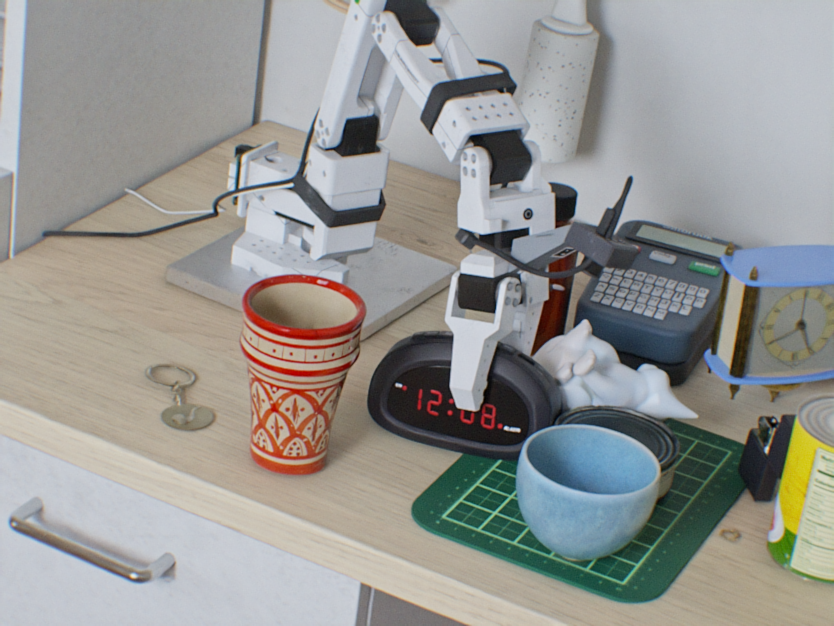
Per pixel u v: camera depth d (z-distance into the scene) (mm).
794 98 1764
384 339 1649
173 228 1746
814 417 1415
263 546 1450
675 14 1786
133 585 1517
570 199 1604
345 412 1544
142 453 1460
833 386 1673
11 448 1525
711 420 1601
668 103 1818
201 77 1883
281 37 1969
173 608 1507
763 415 1499
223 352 1599
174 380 1553
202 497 1443
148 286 1677
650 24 1800
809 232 1800
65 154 1727
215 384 1556
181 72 1850
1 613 1590
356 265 1722
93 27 1705
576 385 1521
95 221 1766
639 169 1851
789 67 1757
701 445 1560
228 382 1561
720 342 1613
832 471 1387
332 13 1935
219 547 1468
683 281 1696
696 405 1618
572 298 1751
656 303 1651
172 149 1878
